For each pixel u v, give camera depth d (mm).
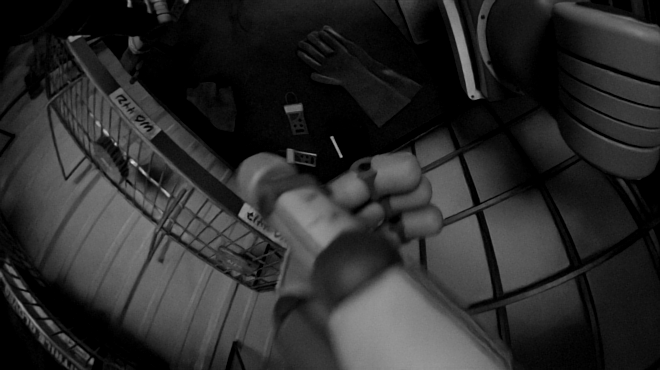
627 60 50
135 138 476
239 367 461
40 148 180
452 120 838
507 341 278
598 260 228
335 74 520
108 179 360
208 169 661
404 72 509
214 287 534
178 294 443
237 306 560
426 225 93
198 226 572
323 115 614
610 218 260
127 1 135
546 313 273
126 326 287
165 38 456
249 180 61
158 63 511
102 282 283
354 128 588
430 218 93
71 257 227
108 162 269
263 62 522
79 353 85
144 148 502
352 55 483
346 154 635
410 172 79
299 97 584
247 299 595
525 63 173
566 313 244
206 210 612
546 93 170
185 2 382
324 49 478
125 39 421
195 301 469
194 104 590
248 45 490
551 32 123
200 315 463
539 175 414
